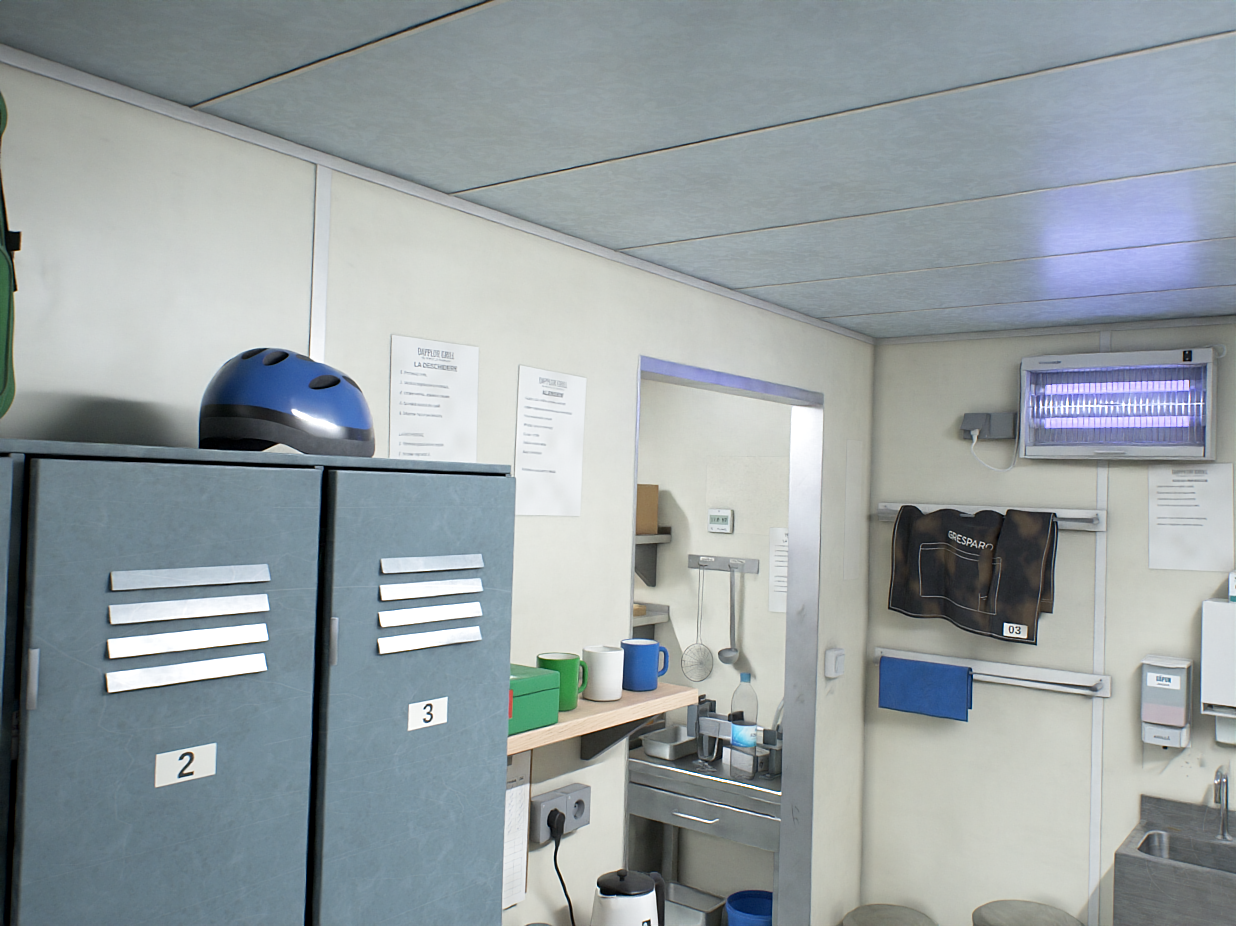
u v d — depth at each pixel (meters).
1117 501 2.983
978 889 3.177
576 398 2.179
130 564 0.925
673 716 3.870
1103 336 3.019
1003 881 3.134
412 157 1.666
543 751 2.110
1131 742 2.938
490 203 1.925
